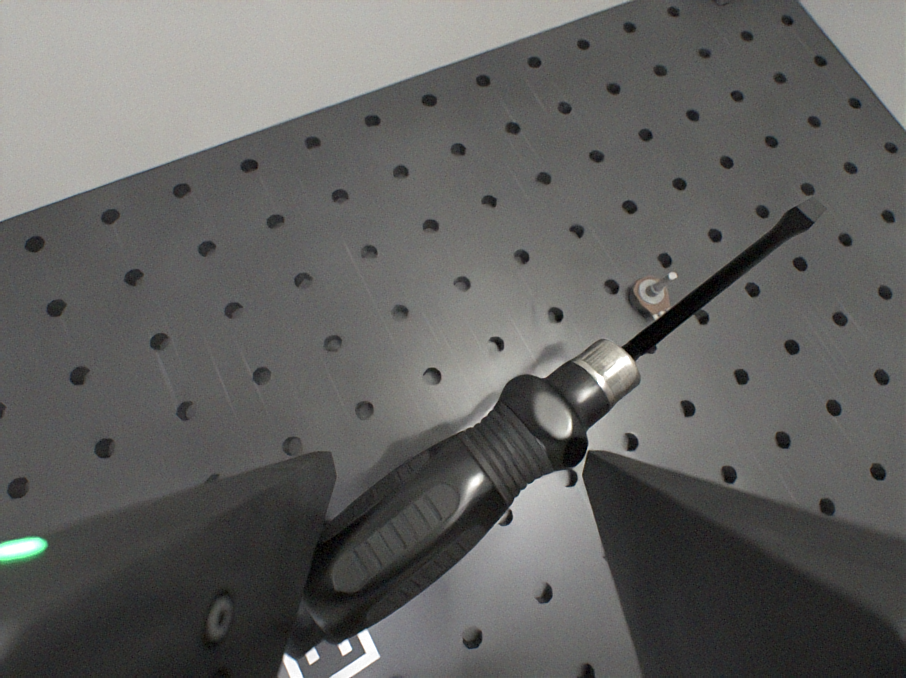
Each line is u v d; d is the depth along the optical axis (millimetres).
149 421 276
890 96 387
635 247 336
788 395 317
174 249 305
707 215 349
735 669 58
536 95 364
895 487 307
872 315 340
